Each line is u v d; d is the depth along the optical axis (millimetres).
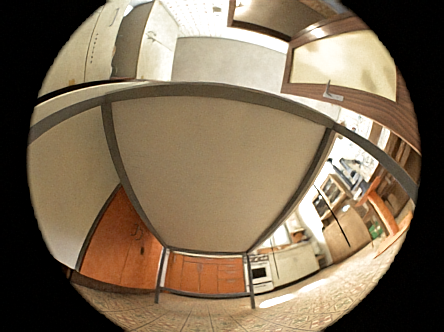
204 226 674
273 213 621
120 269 354
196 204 551
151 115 328
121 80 556
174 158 414
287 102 286
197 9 523
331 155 2262
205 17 700
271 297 729
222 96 282
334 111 1909
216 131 368
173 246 960
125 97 254
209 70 1638
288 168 451
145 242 809
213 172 450
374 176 564
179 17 637
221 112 337
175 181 472
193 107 326
